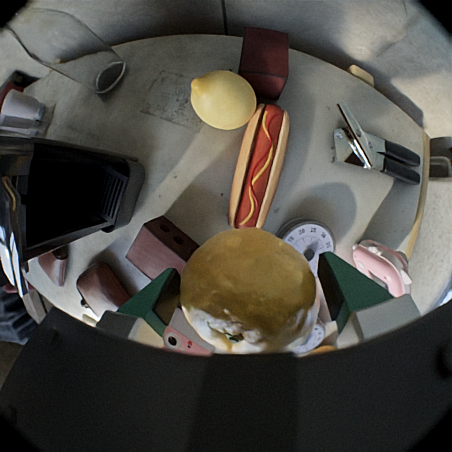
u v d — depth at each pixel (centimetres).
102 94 17.7
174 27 20.8
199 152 19.1
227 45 15.5
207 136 18.6
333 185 18.6
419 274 20.0
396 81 15.6
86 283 21.0
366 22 7.4
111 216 17.4
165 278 7.7
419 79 10.0
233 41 15.2
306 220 17.5
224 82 10.8
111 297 21.1
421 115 18.1
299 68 15.5
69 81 17.0
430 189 19.4
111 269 22.6
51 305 75.6
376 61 14.5
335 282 5.1
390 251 13.0
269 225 20.2
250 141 15.7
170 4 13.6
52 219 11.8
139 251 16.7
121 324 5.2
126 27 18.1
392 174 16.0
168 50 15.9
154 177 20.0
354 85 15.0
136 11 13.8
